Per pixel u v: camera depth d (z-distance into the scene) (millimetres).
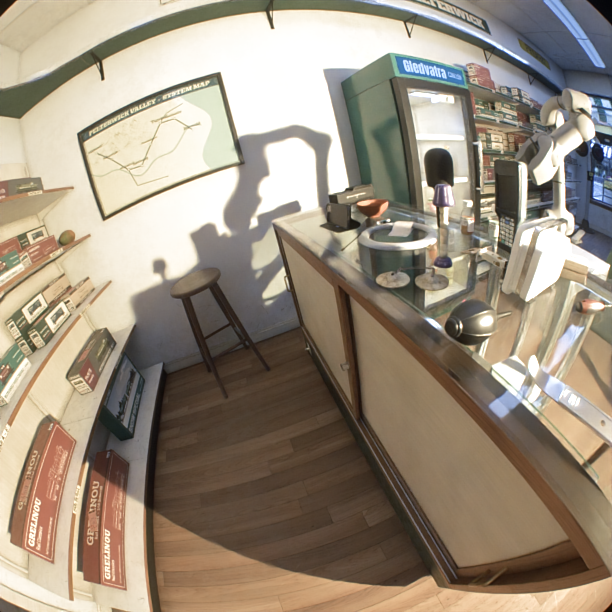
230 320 1764
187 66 962
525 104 1231
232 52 991
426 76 856
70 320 983
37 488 418
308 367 1672
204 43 899
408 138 1026
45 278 1066
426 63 813
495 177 416
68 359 1146
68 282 1214
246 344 1961
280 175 1504
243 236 1629
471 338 257
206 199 1442
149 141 1138
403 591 502
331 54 1134
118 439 1241
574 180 1934
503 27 935
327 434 1224
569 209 2211
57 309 946
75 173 1040
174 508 956
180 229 1477
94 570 414
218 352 1971
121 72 817
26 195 633
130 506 853
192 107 1119
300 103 1291
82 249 1286
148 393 1576
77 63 561
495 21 898
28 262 766
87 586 371
